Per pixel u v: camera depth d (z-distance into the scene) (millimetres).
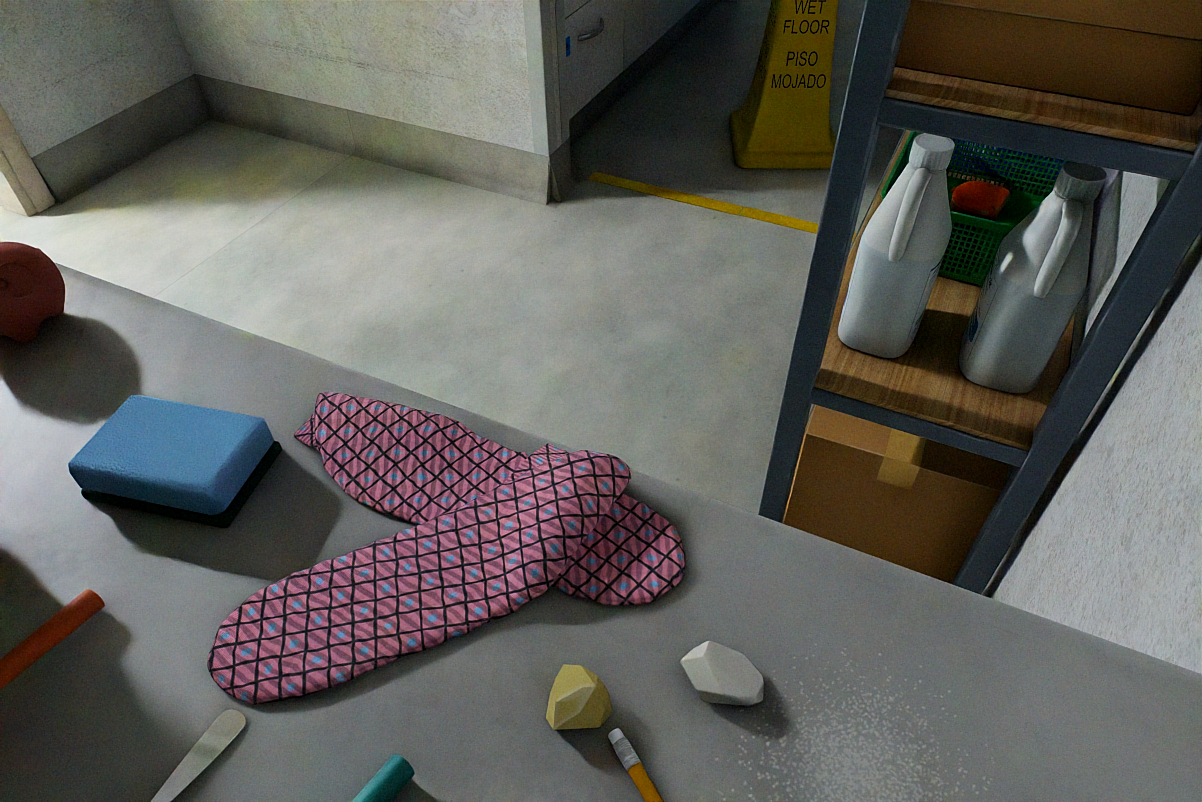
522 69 2082
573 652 379
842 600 397
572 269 2086
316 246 2175
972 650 377
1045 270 887
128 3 2372
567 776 340
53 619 377
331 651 376
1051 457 939
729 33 3160
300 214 2288
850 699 361
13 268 511
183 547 424
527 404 1744
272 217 2279
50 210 2321
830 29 2204
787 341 1877
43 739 354
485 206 2303
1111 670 369
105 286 586
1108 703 359
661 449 1648
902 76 777
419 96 2289
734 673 360
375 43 2236
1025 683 366
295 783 339
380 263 2116
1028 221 919
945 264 1162
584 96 2421
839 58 2981
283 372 518
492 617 390
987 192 1284
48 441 478
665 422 1701
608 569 406
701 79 2871
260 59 2468
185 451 431
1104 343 821
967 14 736
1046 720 354
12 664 358
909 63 784
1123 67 709
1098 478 817
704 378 1794
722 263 2095
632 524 425
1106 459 812
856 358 1061
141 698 366
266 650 377
